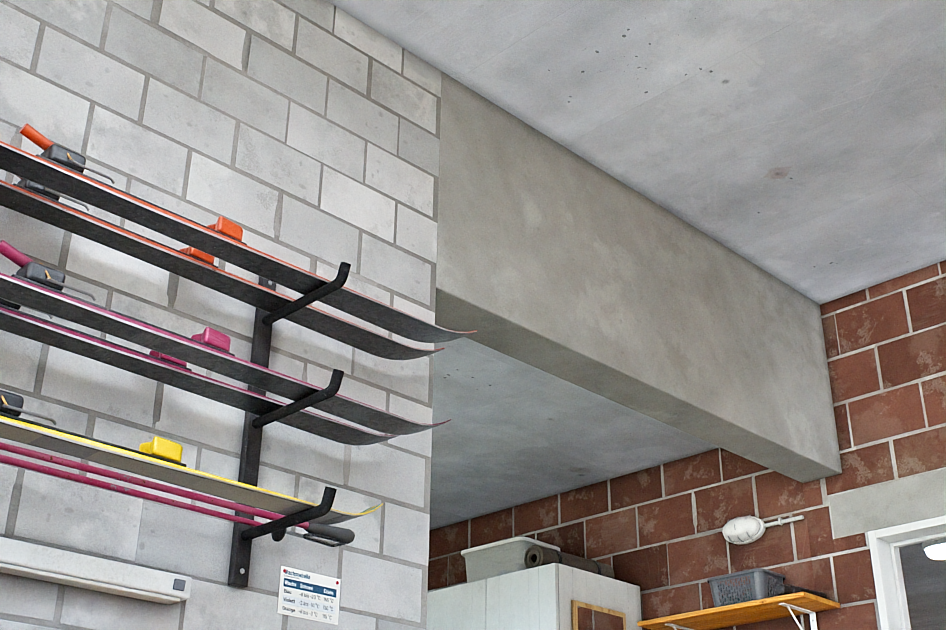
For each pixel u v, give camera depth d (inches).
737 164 160.43
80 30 106.72
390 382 120.57
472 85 145.66
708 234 177.19
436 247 132.28
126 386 98.57
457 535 242.93
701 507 201.35
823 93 146.25
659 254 165.80
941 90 145.43
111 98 106.79
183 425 101.34
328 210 121.97
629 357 152.52
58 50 104.32
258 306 108.74
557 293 145.75
